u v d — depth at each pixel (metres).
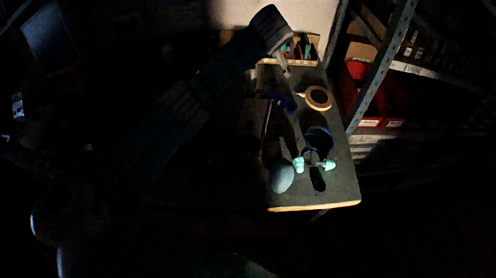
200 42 0.658
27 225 0.859
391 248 1.063
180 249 0.087
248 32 0.276
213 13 0.689
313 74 0.689
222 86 0.287
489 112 0.546
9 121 0.510
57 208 0.082
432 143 0.718
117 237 0.070
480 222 0.968
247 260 0.103
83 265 0.051
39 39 0.440
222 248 1.121
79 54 0.577
